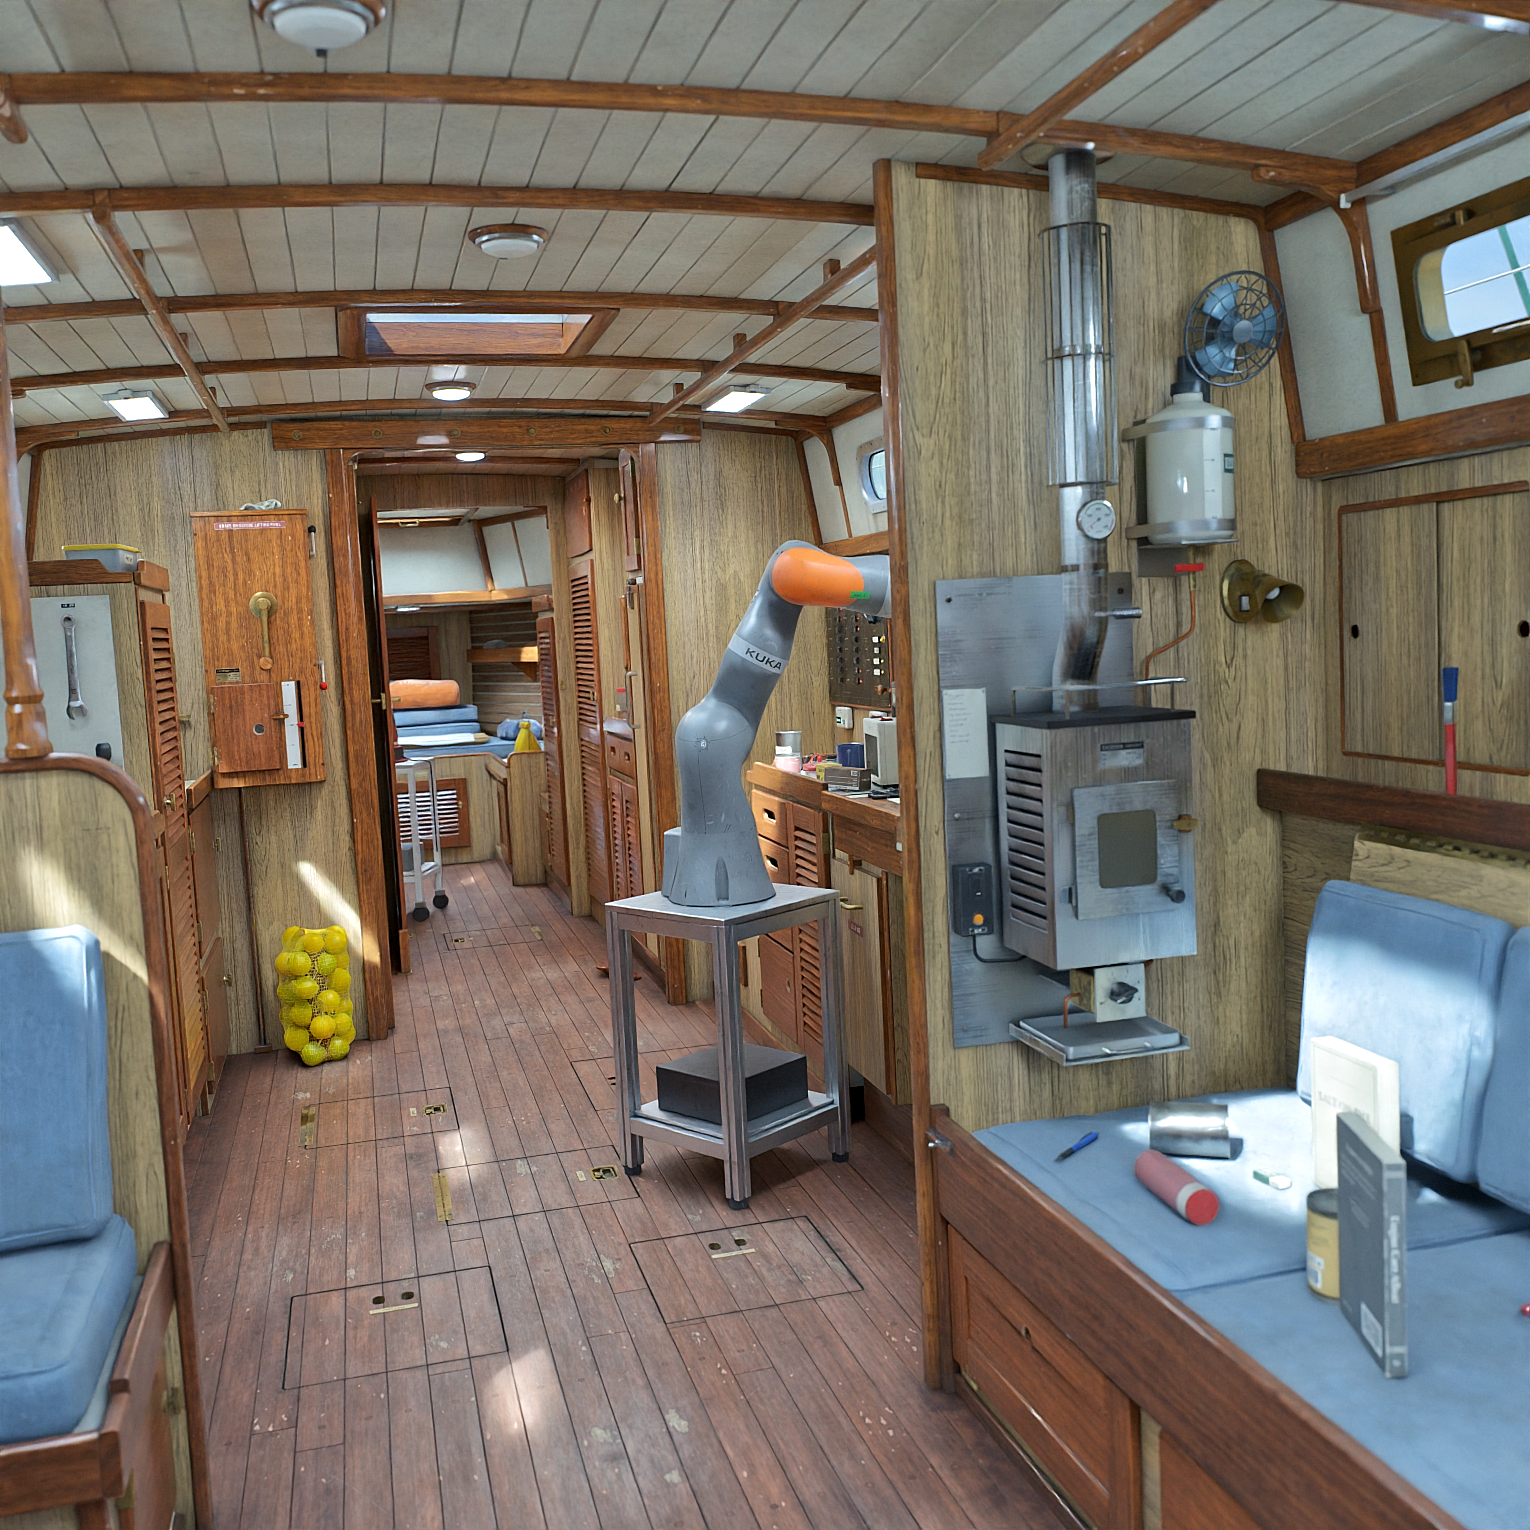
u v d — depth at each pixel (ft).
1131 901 7.287
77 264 8.500
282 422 14.876
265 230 8.207
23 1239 6.266
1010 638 7.771
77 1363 5.496
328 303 9.750
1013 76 6.365
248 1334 9.058
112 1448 5.372
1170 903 7.344
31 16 5.261
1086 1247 6.197
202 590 14.545
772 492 16.400
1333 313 7.740
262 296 9.634
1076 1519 6.630
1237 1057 8.373
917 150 7.320
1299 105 6.612
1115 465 7.424
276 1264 10.065
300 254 8.774
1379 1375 5.097
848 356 12.405
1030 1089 8.050
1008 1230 6.973
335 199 7.506
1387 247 7.261
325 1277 9.819
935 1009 7.871
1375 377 7.550
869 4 5.630
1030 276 7.710
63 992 6.461
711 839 10.950
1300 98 6.534
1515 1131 5.946
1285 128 6.891
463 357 11.971
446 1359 8.621
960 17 5.763
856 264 8.878
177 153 6.828
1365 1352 5.252
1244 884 8.303
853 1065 11.776
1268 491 8.163
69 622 11.070
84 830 6.720
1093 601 7.386
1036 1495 7.003
